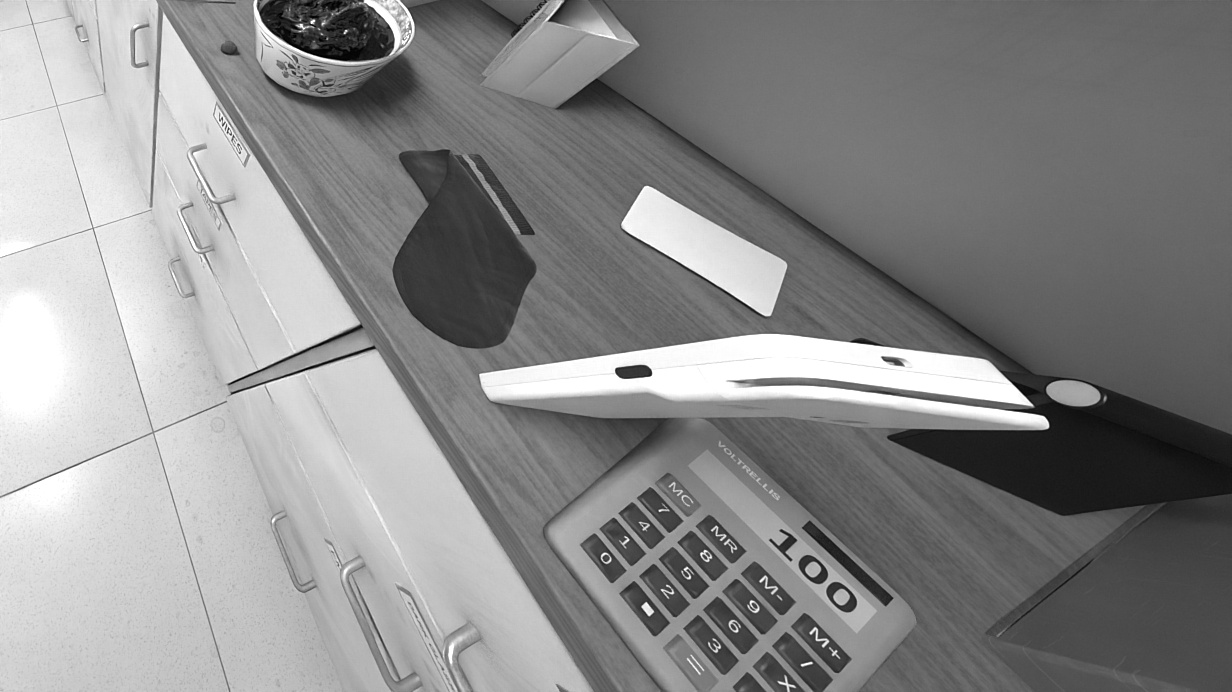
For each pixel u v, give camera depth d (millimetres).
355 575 504
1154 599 201
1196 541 216
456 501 294
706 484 237
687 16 390
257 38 434
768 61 353
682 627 207
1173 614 193
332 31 401
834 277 325
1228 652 176
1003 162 275
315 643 782
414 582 382
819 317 307
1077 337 268
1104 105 245
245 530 879
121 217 1337
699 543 222
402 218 362
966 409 138
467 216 352
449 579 327
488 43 503
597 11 407
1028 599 219
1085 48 245
